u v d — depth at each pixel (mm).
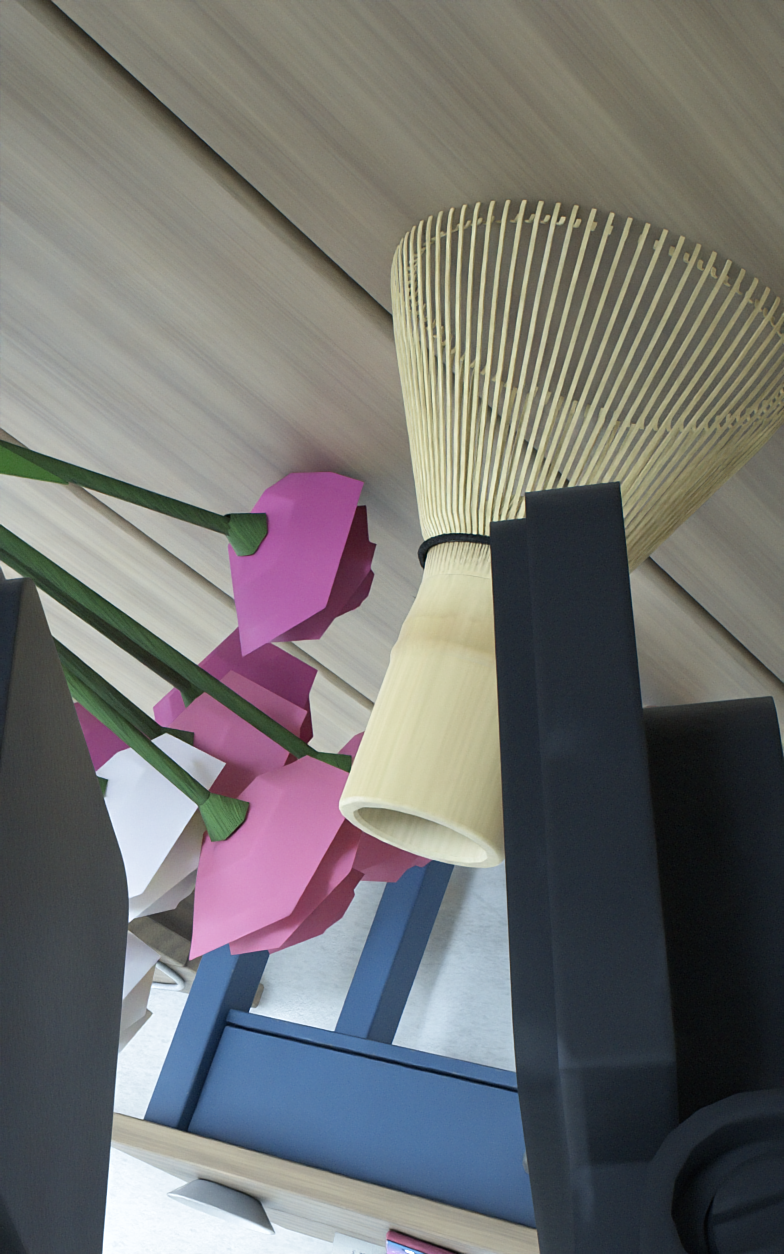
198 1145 2141
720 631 565
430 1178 2019
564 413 407
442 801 409
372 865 551
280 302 478
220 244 463
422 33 368
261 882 503
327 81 392
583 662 118
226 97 408
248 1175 2091
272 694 574
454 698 412
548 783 114
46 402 577
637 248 398
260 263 465
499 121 384
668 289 416
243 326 495
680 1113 110
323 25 376
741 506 490
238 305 486
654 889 108
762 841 118
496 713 412
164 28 394
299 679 603
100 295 506
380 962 2406
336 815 503
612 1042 104
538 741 117
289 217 442
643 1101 105
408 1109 2059
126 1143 2200
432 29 366
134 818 525
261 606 550
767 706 124
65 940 137
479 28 361
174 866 528
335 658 687
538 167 393
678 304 420
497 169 399
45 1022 131
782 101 350
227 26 387
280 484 558
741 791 121
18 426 600
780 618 539
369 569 545
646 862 109
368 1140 2076
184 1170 2226
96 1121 142
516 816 115
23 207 479
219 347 510
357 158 412
